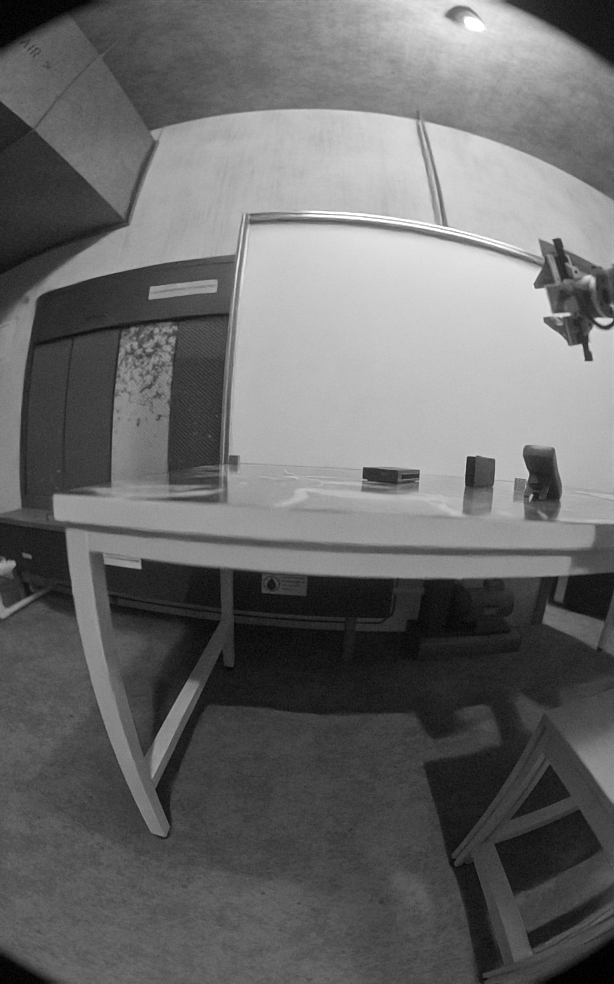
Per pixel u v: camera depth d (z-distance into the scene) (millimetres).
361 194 1287
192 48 535
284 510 343
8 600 1424
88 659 398
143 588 1301
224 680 1158
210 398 1467
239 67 763
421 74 706
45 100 348
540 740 342
